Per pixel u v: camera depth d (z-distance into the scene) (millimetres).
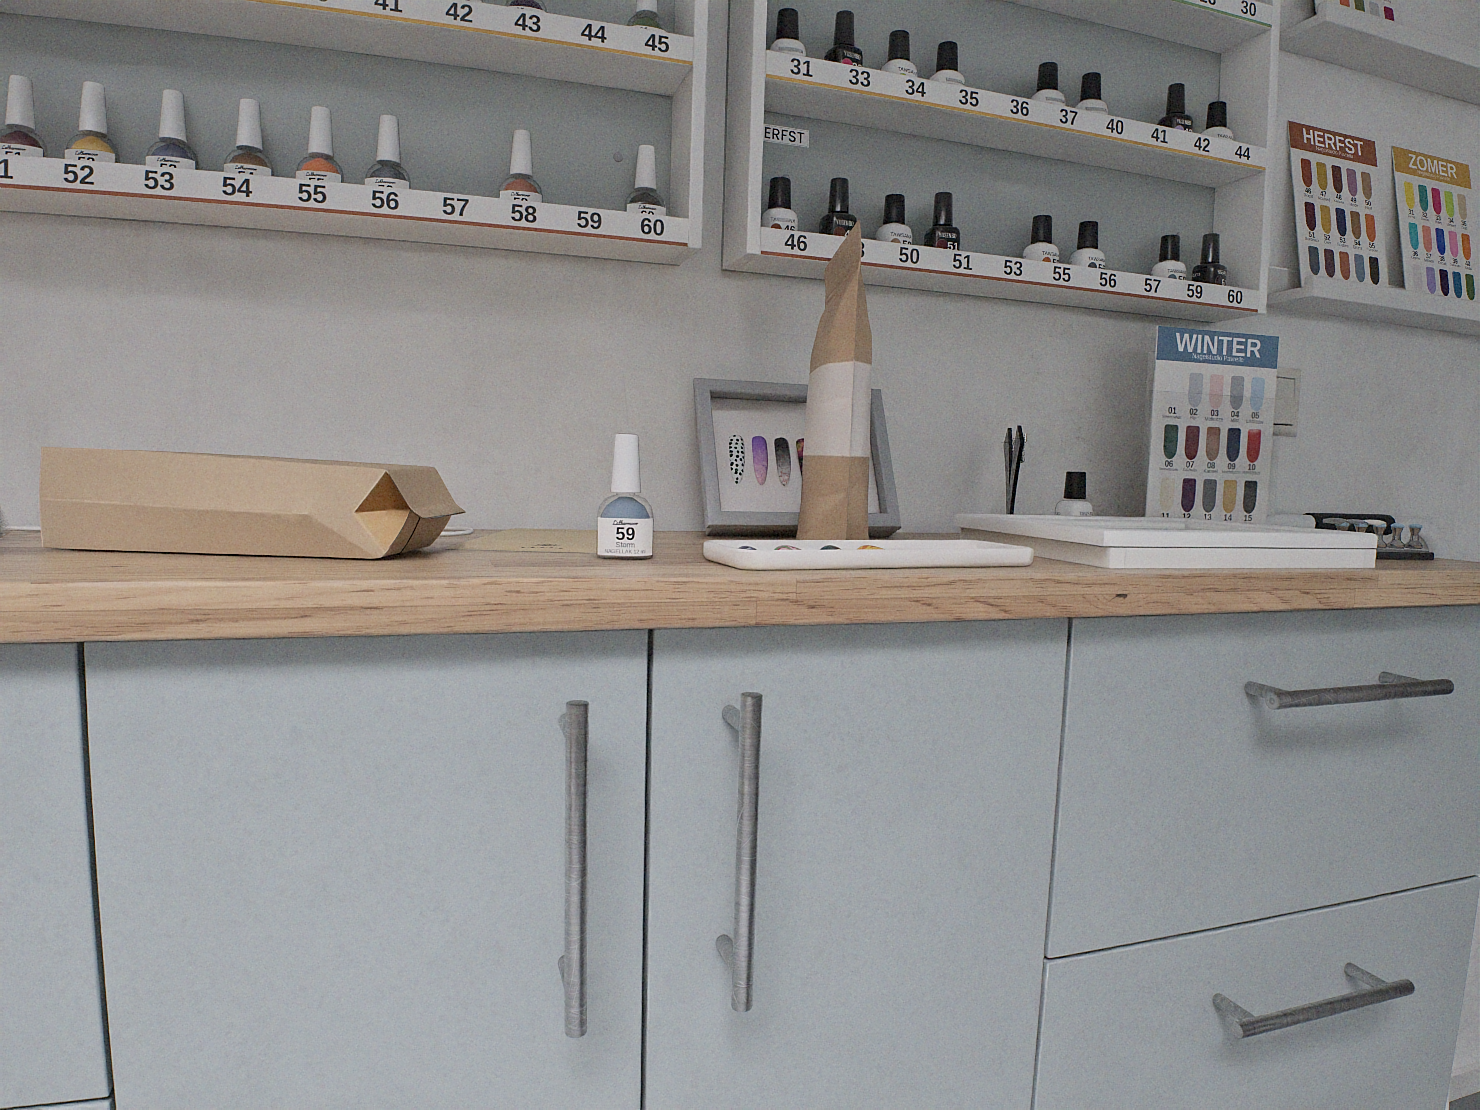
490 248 800
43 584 407
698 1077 555
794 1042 573
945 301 945
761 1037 566
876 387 931
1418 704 721
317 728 468
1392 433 1163
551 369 831
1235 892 678
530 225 738
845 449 656
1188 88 1005
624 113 821
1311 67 1066
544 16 725
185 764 451
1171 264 964
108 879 444
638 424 860
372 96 756
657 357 859
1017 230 955
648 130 829
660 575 505
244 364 753
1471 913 772
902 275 864
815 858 564
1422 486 1190
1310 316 1100
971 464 973
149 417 735
